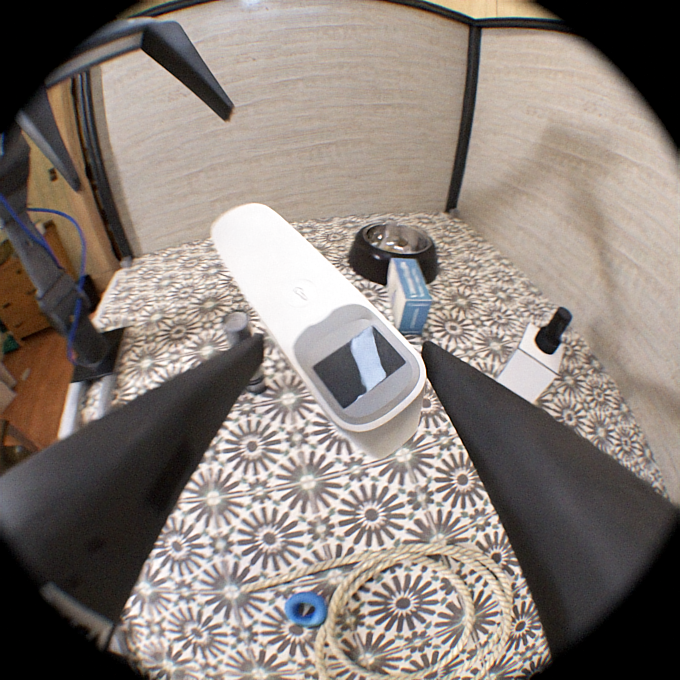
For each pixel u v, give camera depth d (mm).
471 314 570
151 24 70
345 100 593
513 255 716
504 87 475
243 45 402
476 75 532
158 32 73
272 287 114
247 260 123
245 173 687
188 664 139
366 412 90
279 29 388
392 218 876
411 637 196
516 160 576
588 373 459
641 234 297
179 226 733
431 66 530
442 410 421
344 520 313
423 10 368
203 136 567
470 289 630
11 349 1412
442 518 309
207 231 779
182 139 551
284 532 300
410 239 704
